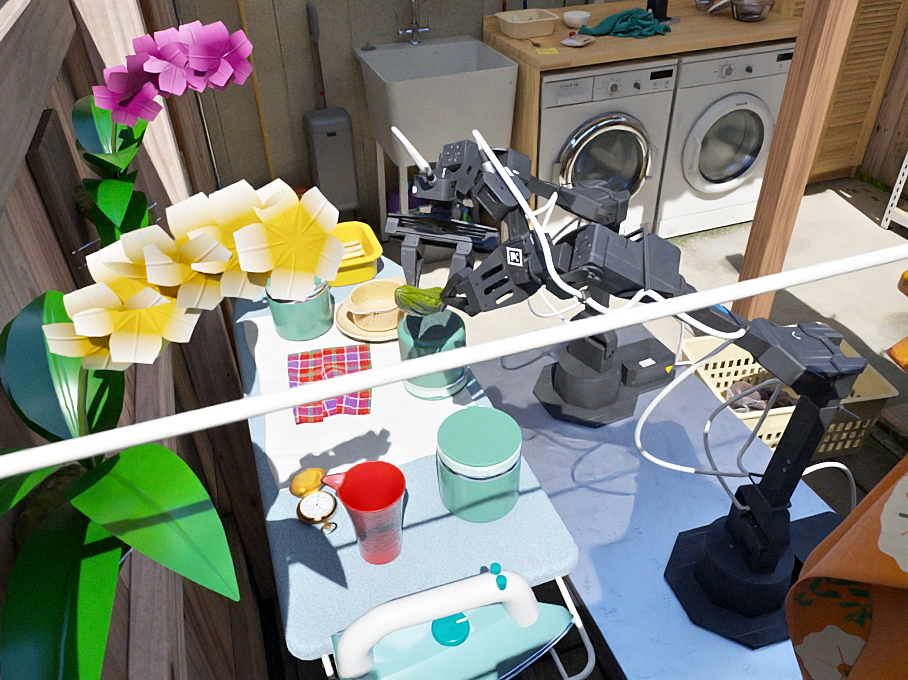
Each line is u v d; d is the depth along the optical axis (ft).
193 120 8.878
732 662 3.181
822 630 1.978
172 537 1.229
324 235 1.419
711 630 3.301
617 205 3.751
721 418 4.476
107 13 3.350
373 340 4.110
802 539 3.498
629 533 3.775
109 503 1.299
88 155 2.560
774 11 10.385
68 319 1.563
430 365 0.858
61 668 1.177
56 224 2.568
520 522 3.079
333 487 2.769
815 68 6.162
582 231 2.334
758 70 9.842
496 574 2.405
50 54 2.607
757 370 7.863
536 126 9.187
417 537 3.031
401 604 2.306
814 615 1.971
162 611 2.400
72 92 3.543
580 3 10.716
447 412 3.671
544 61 8.594
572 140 9.387
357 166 10.961
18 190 2.268
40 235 2.400
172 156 3.805
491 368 4.962
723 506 3.904
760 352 2.554
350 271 4.658
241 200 1.316
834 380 2.567
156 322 1.358
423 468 3.357
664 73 9.368
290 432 3.585
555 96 9.027
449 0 10.053
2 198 1.689
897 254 1.040
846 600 1.919
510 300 2.506
